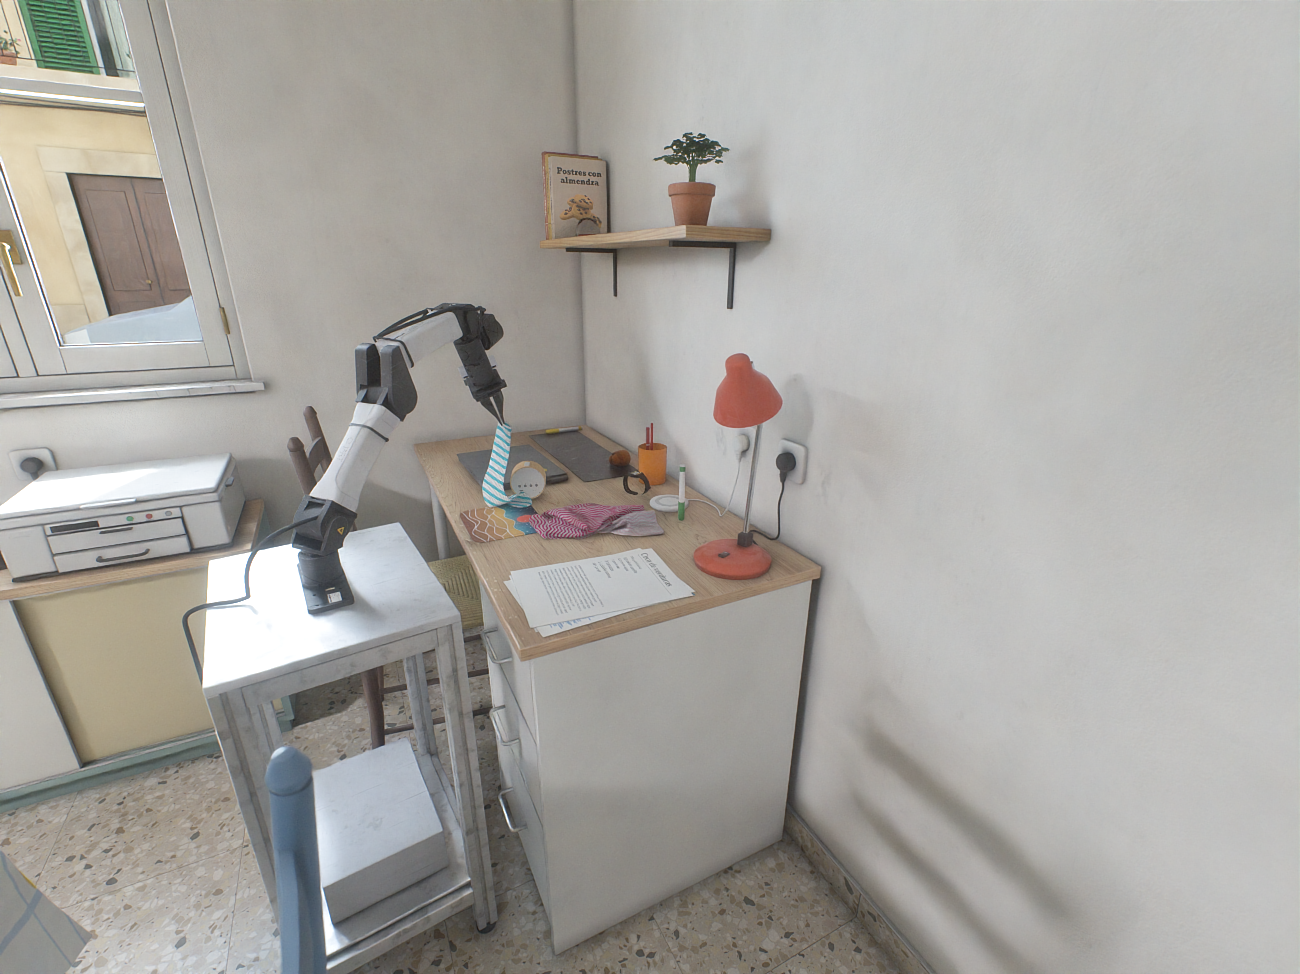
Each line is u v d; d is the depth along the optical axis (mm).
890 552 1060
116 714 1548
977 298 845
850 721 1225
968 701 964
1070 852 852
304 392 1845
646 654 1067
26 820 1495
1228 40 581
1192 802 708
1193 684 689
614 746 1102
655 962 1202
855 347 1058
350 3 1606
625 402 1961
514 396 2152
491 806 1546
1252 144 577
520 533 1341
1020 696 882
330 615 981
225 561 1155
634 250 1739
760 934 1255
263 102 1588
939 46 837
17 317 1546
